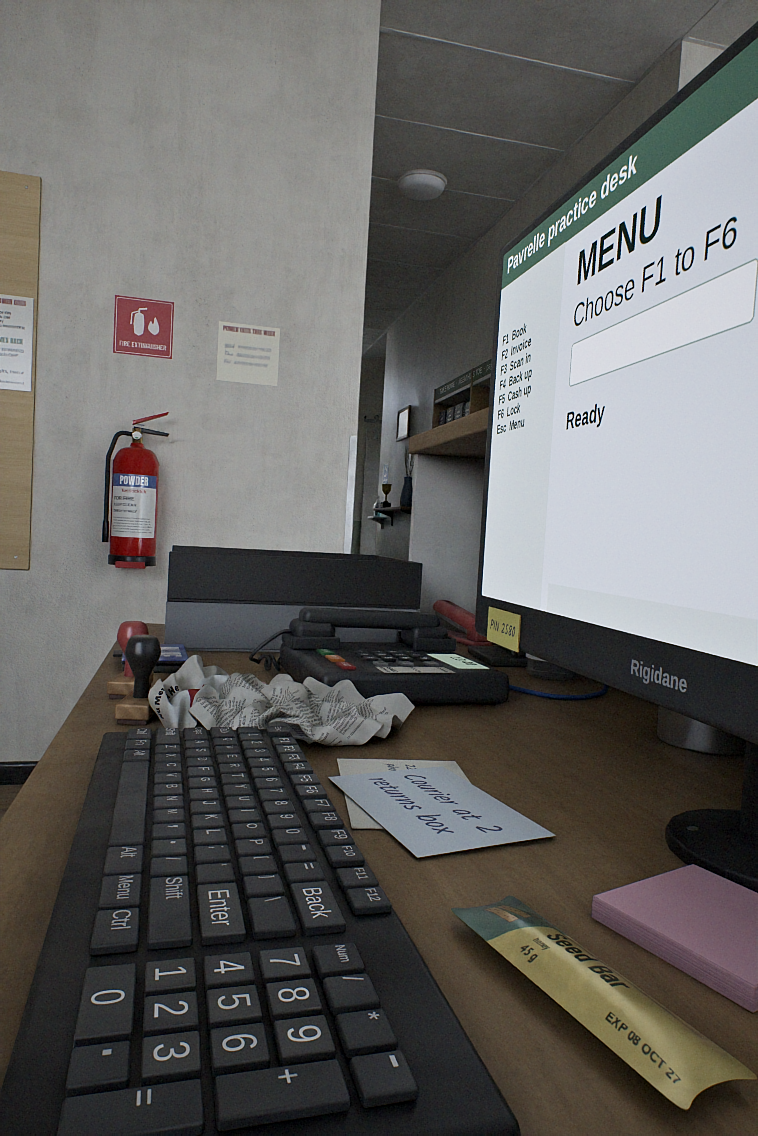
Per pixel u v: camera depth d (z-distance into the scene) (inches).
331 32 102.12
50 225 95.50
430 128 142.41
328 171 103.17
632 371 16.97
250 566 39.03
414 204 175.80
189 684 25.95
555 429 20.48
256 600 39.23
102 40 95.60
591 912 13.67
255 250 101.55
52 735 99.35
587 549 18.55
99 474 98.68
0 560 95.91
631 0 106.71
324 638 32.63
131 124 96.98
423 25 114.16
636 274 16.99
